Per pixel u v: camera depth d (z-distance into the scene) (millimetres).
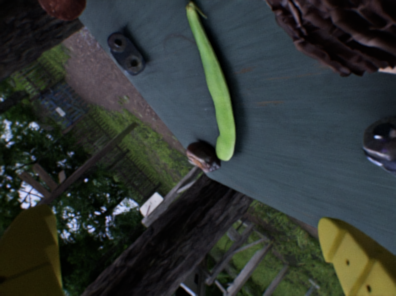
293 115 131
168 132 3261
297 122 132
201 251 627
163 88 242
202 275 3163
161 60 200
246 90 145
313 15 51
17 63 749
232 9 109
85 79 5215
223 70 147
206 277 3230
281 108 134
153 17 162
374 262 59
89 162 4231
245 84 142
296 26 55
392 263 58
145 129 4311
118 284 569
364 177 125
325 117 115
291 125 138
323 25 50
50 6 190
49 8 189
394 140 79
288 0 51
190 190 689
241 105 161
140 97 3023
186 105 231
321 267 2463
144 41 198
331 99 105
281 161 176
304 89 112
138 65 215
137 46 215
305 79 108
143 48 209
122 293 556
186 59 170
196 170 2942
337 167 135
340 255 70
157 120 3232
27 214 57
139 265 581
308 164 153
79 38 3123
